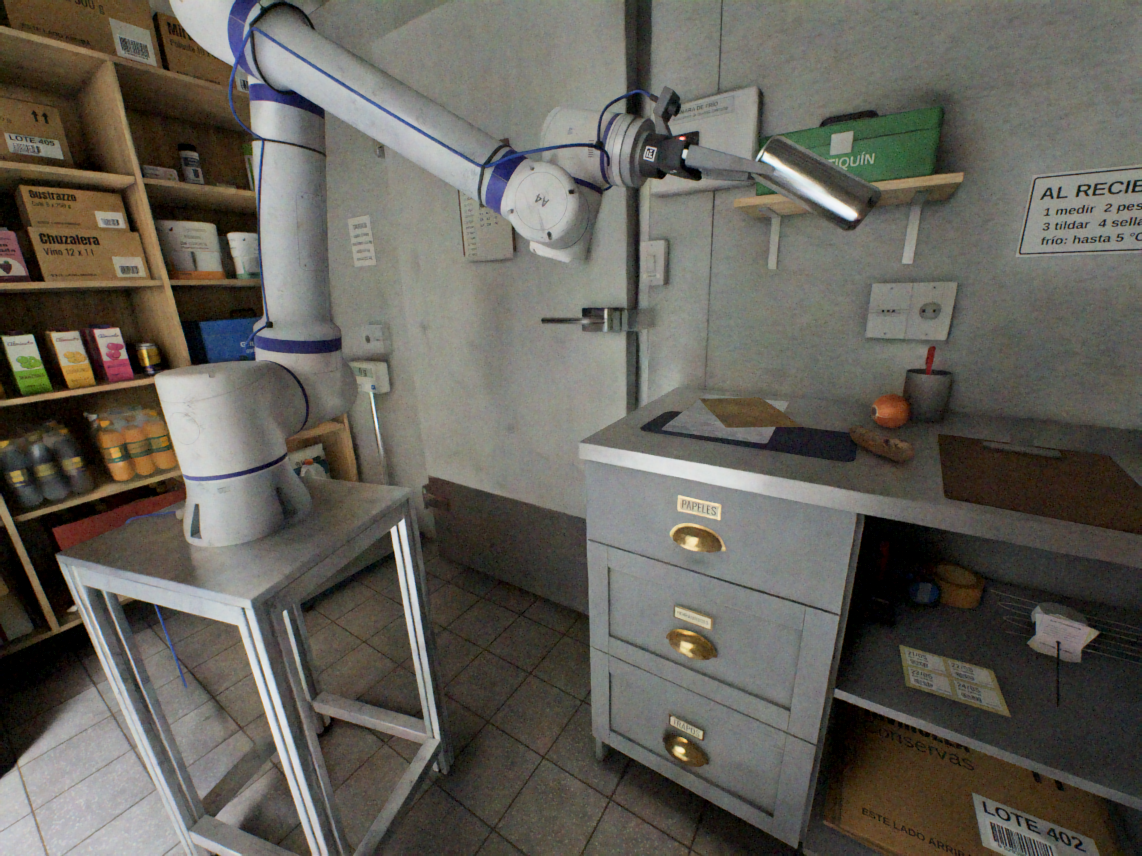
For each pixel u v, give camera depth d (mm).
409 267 1715
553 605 1762
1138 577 881
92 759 1201
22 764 1187
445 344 1717
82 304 1774
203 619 1740
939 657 812
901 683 765
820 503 671
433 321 1720
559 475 1577
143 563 697
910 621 904
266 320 860
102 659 789
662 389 1376
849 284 1049
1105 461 696
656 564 887
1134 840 832
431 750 1070
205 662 1530
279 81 643
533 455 1620
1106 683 741
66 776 1156
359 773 1157
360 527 800
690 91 1122
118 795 1109
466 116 1399
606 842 993
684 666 920
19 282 1386
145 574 668
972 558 1029
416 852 985
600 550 956
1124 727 666
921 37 874
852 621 911
